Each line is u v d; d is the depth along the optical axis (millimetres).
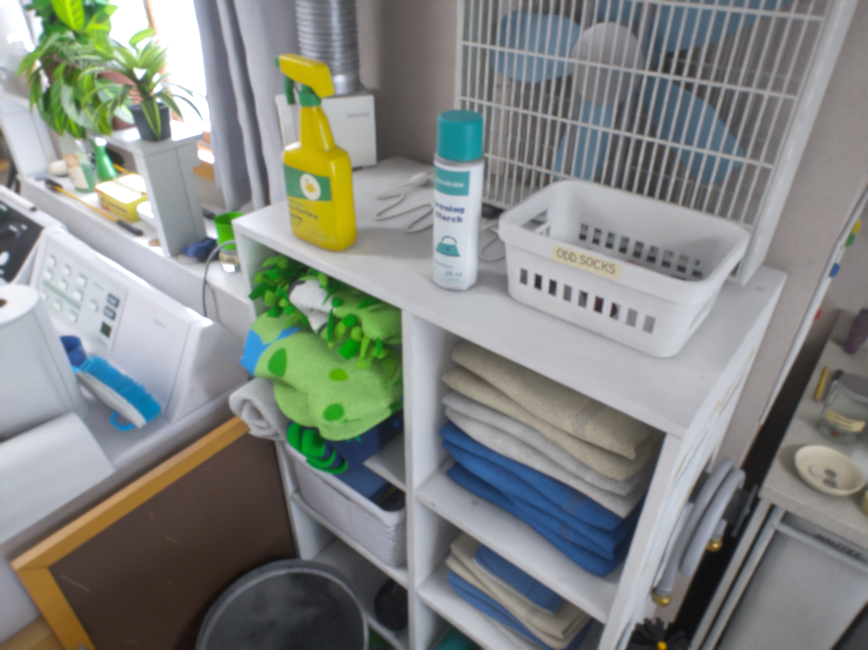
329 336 971
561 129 1077
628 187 1047
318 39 1129
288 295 1026
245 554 1454
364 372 1015
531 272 811
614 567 937
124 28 1972
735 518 982
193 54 1737
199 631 1423
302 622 1576
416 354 918
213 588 1406
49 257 1515
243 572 1474
